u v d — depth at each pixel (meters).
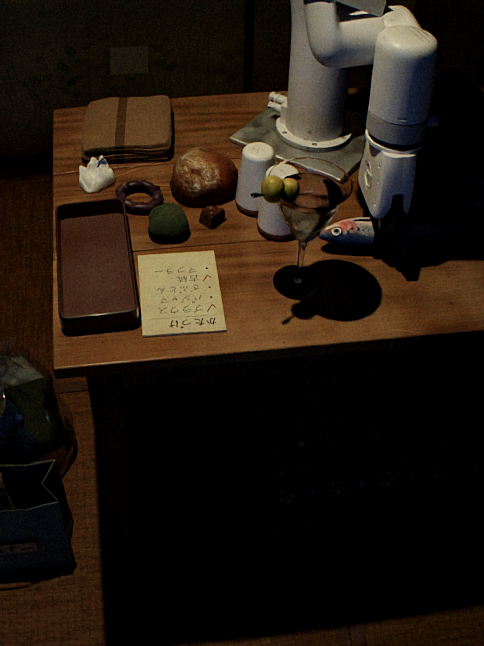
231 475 1.551
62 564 1.506
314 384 1.527
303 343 0.919
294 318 0.946
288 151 1.155
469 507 1.504
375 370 1.533
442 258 0.994
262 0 1.927
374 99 0.841
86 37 2.036
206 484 1.603
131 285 1.000
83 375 0.939
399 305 0.946
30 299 1.994
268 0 1.927
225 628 1.399
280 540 1.504
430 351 0.992
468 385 1.621
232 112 1.253
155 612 1.433
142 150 1.158
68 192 1.145
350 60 0.844
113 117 1.201
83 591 1.474
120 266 1.025
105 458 1.156
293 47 1.059
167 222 1.029
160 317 0.960
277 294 0.974
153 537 1.536
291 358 0.988
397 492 1.443
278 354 0.927
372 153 0.905
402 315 0.935
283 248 1.028
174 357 0.923
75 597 1.467
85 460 1.667
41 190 2.288
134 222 1.087
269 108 1.197
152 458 1.485
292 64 1.082
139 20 2.002
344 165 1.124
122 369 0.934
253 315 0.955
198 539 1.524
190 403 1.740
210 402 1.737
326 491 1.388
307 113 1.117
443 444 1.415
